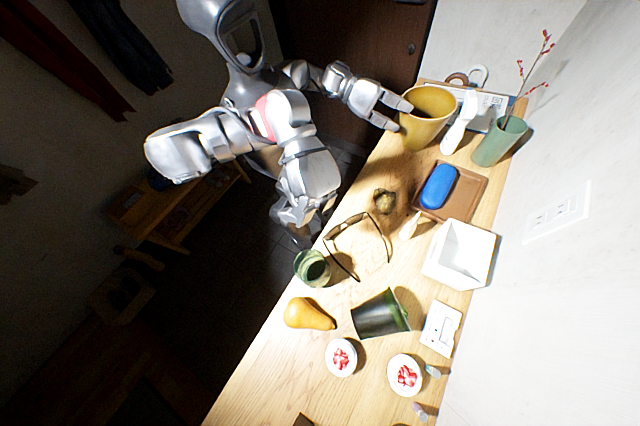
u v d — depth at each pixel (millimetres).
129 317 1355
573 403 199
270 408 426
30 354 1257
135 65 1002
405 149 696
